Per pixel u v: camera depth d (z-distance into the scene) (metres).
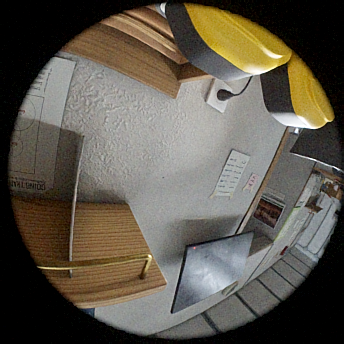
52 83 0.242
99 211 0.355
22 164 0.264
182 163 0.487
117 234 0.306
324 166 1.348
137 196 0.446
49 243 0.218
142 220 0.492
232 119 0.528
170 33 0.211
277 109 0.087
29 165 0.273
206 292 0.653
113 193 0.403
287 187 1.644
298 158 1.586
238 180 0.697
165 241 0.597
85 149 0.326
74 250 0.229
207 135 0.496
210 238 0.783
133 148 0.384
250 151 0.664
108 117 0.326
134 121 0.359
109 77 0.295
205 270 0.620
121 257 0.192
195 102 0.425
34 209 0.268
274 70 0.074
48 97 0.249
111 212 0.369
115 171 0.382
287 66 0.066
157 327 1.017
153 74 0.314
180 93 0.391
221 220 0.767
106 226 0.316
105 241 0.276
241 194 0.771
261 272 2.300
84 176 0.346
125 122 0.349
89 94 0.289
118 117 0.337
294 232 2.494
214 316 1.417
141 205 0.467
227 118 0.513
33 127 0.254
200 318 1.361
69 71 0.248
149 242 0.551
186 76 0.315
